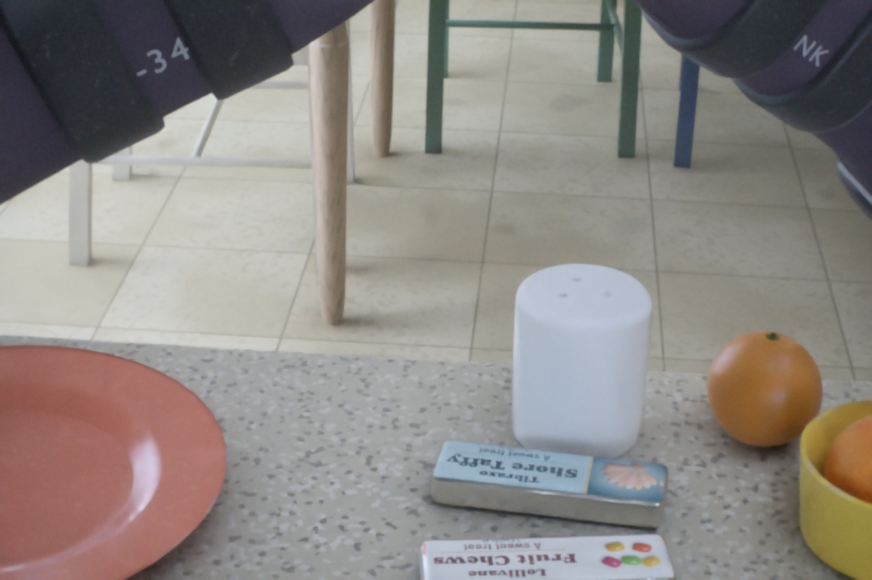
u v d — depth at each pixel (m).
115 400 0.707
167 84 0.274
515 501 0.653
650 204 3.098
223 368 0.757
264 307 2.710
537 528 0.650
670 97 3.607
